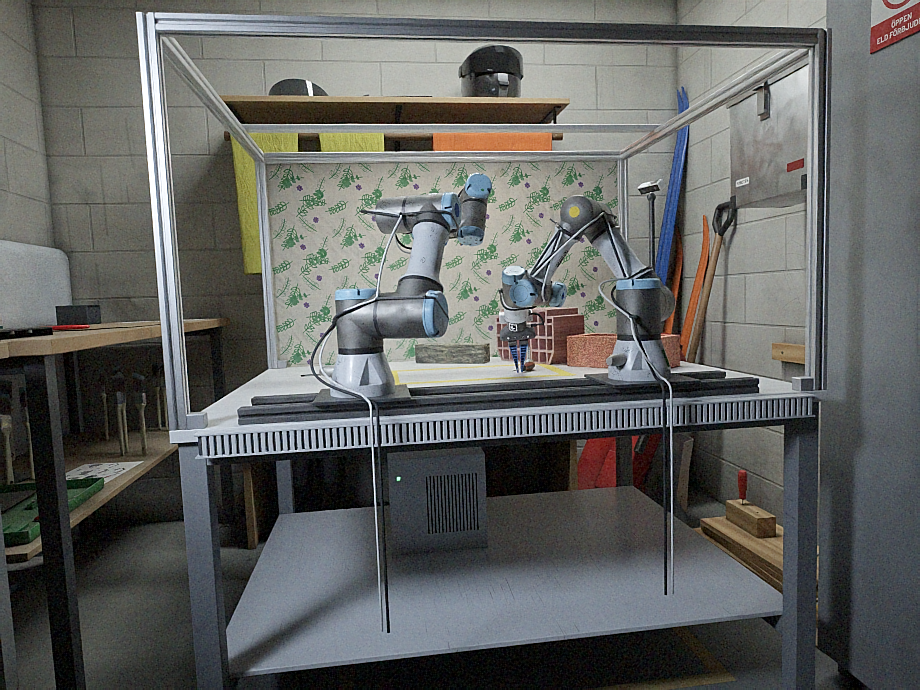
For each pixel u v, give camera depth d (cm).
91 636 180.8
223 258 270.2
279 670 121.9
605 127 190.1
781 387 132.4
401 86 275.0
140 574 221.8
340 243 211.6
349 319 117.2
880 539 130.0
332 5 268.1
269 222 207.8
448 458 172.6
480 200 146.3
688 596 143.9
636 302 125.0
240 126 169.0
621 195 220.8
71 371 255.1
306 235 209.8
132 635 180.5
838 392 139.8
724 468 268.6
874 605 132.5
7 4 234.2
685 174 289.3
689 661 157.9
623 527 187.4
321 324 212.9
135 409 270.1
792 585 132.4
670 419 116.8
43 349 119.9
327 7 267.8
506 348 206.5
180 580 215.7
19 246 227.1
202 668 115.1
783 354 219.7
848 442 137.6
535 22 112.8
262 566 169.0
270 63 266.4
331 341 213.8
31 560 129.8
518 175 218.1
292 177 207.6
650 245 194.9
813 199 124.2
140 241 264.8
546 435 120.6
